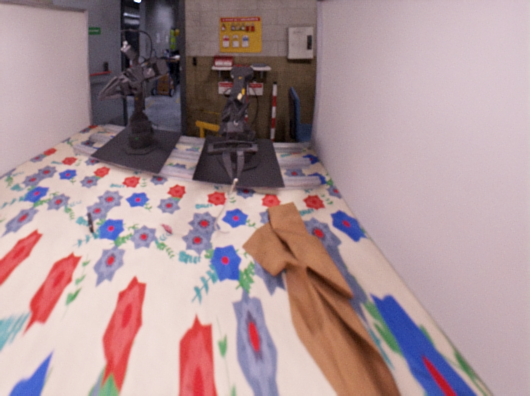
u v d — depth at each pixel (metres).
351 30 0.624
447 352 0.314
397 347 0.304
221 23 2.441
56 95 0.976
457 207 0.269
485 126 0.236
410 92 0.336
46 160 0.767
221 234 0.464
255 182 0.656
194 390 0.262
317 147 0.850
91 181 0.684
